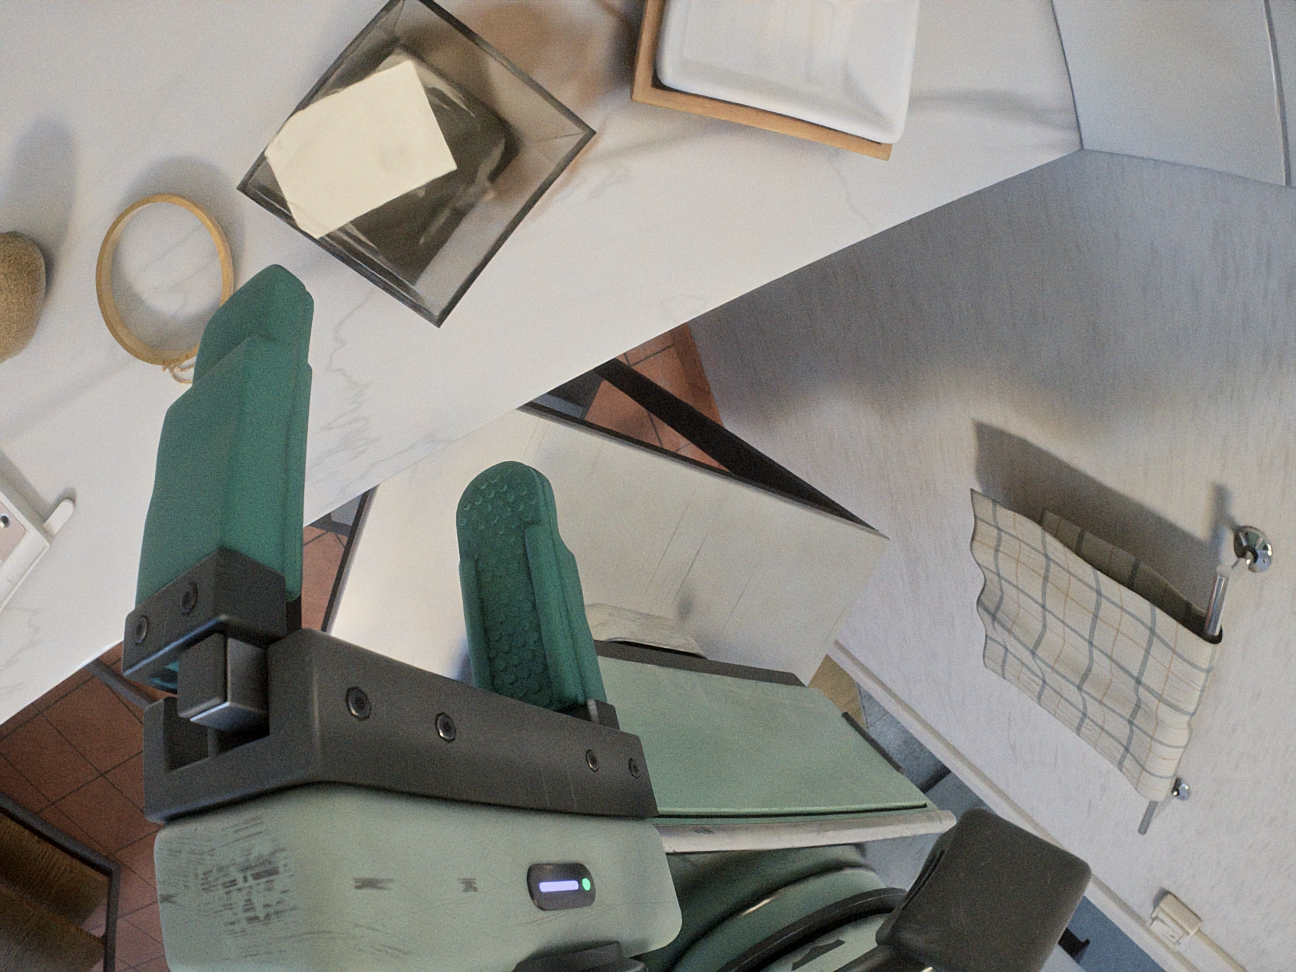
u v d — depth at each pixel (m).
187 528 0.096
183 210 0.222
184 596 0.086
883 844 0.365
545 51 0.255
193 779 0.085
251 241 0.239
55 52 0.168
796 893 0.333
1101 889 0.802
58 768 1.098
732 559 0.553
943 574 0.885
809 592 0.602
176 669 0.091
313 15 0.212
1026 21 0.337
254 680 0.085
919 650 1.063
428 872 0.082
